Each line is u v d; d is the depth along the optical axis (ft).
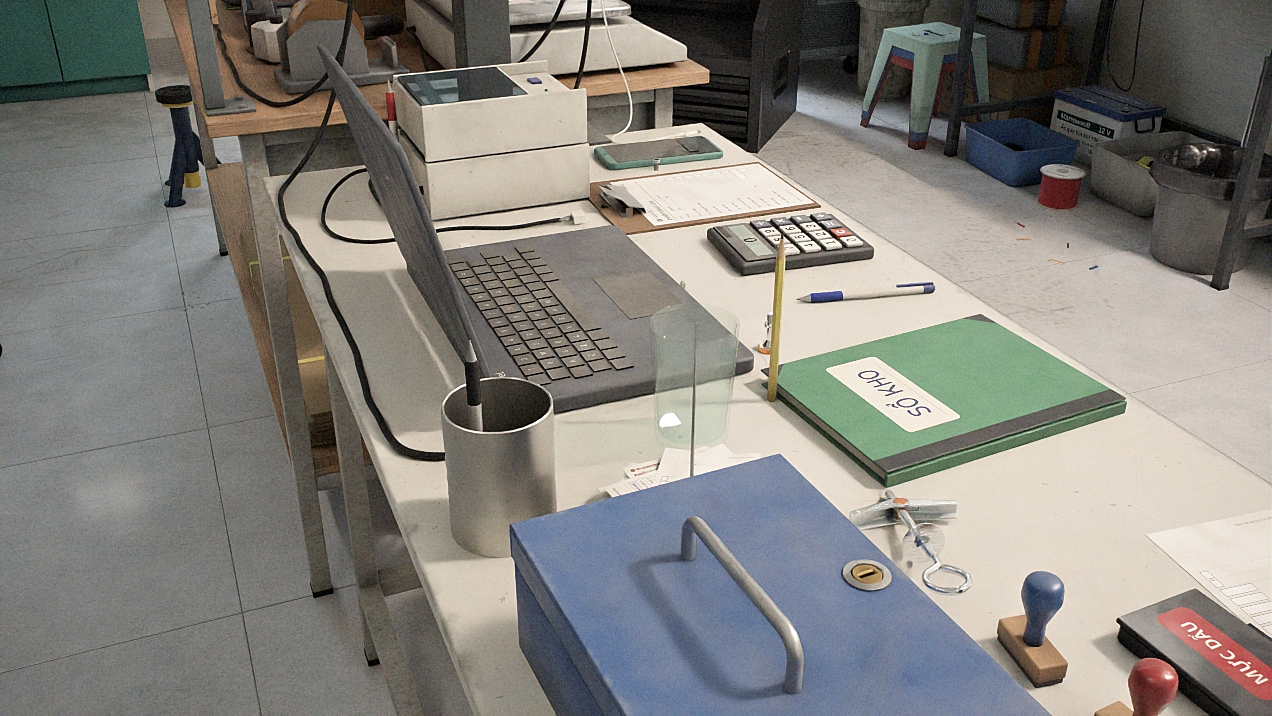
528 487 2.537
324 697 5.598
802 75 15.525
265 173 5.156
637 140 5.203
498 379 2.654
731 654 1.907
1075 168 11.304
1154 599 2.485
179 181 11.303
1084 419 3.082
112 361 8.523
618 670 1.874
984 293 9.594
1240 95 11.537
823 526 2.212
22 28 13.774
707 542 2.009
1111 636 2.383
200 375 8.345
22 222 10.864
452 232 4.255
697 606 2.011
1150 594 2.499
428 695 5.610
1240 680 2.201
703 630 1.958
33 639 5.951
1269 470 7.334
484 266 3.842
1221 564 2.587
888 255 4.085
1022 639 2.297
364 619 5.643
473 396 2.522
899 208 11.272
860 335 3.550
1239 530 2.696
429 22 5.623
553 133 4.357
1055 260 10.182
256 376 8.335
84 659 5.824
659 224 4.302
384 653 5.155
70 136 13.106
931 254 10.296
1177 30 12.089
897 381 3.208
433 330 3.569
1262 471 7.324
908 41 12.715
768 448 2.994
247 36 6.182
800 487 2.325
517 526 2.209
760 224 4.173
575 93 4.322
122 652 5.867
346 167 4.871
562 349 3.335
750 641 1.935
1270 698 2.161
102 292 9.549
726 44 12.880
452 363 3.385
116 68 14.343
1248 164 9.169
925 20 15.880
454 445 2.499
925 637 1.945
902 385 3.189
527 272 3.801
